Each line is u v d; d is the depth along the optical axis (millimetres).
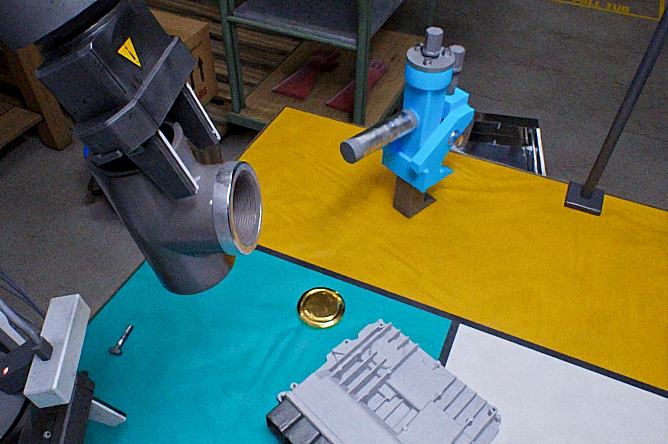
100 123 341
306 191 966
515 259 865
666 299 815
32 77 1987
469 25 3057
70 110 355
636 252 880
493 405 693
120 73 342
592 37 2984
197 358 732
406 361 710
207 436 659
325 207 939
